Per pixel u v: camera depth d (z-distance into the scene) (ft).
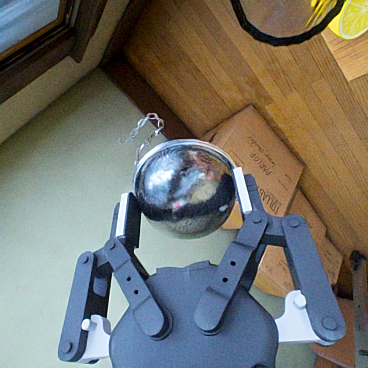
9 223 3.490
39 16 2.068
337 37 1.097
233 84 3.932
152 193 0.547
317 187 4.677
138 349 0.390
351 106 3.262
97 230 4.119
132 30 4.153
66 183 3.947
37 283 3.586
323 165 4.219
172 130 5.083
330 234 5.558
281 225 0.456
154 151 0.574
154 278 0.453
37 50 2.304
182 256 4.935
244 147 3.785
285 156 4.227
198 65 4.002
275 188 3.978
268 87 3.664
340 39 1.097
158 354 0.378
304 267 0.387
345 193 4.434
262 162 3.929
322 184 4.555
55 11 2.199
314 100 3.456
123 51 4.617
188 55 3.958
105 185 4.277
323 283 0.367
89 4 2.152
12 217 3.517
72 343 0.423
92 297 0.483
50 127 3.916
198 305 0.376
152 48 4.220
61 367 3.625
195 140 0.570
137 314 0.395
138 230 0.606
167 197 0.530
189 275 0.437
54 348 3.606
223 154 0.579
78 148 4.107
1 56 2.035
